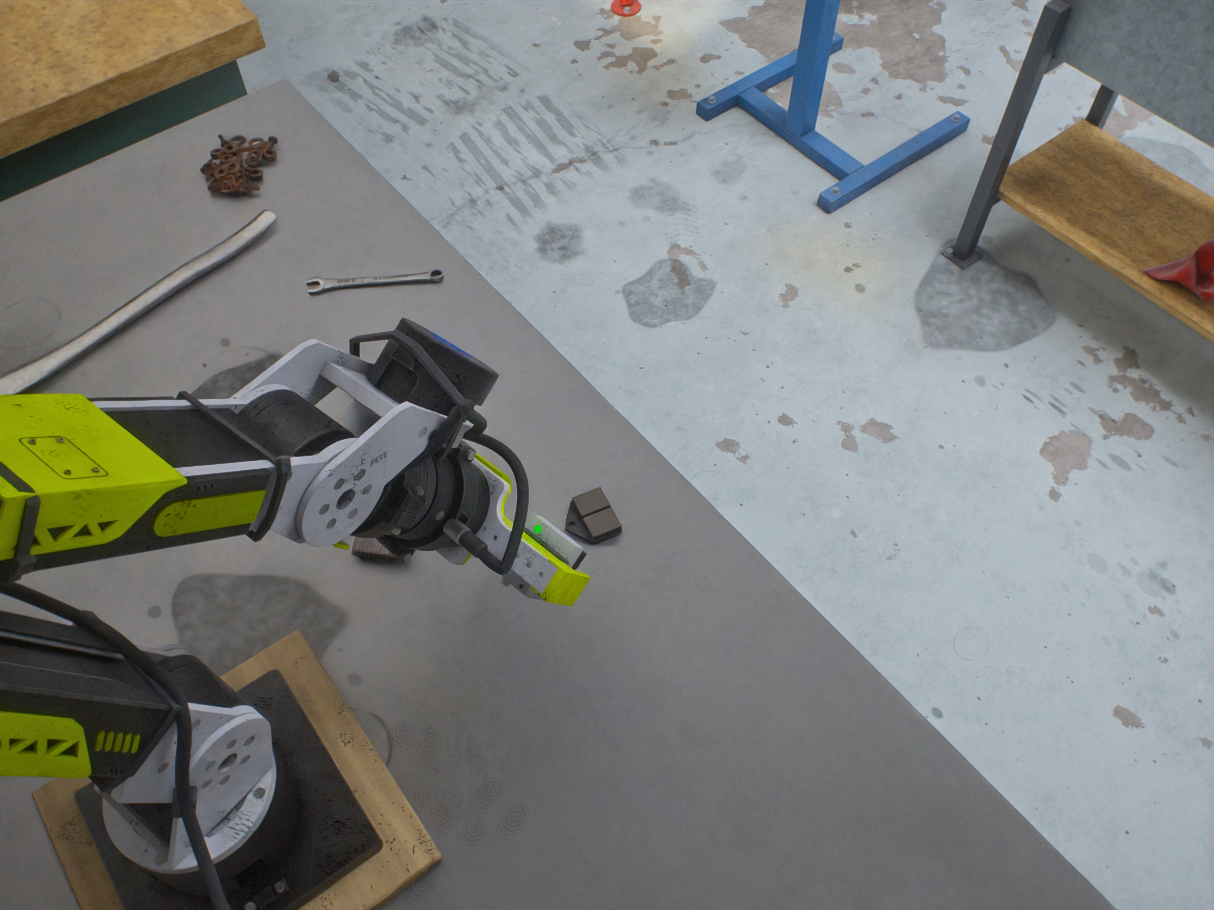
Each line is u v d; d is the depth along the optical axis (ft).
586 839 2.175
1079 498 6.030
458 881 2.130
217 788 1.803
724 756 2.272
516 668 2.393
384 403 1.734
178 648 1.862
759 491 6.077
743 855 2.154
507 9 8.864
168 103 3.982
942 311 6.864
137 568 2.550
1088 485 6.080
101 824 2.111
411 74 8.363
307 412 1.655
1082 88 8.185
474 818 2.202
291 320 3.008
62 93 3.618
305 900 2.052
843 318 6.836
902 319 6.827
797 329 6.786
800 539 5.891
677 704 2.341
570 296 6.969
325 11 8.871
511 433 2.772
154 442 1.401
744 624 2.451
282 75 8.370
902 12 8.789
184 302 3.052
